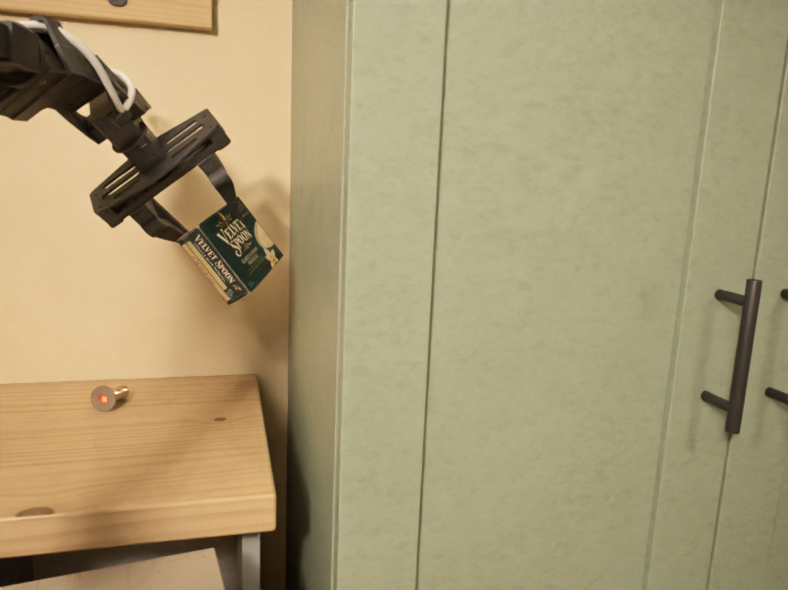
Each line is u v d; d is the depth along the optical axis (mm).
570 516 595
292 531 879
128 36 802
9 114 503
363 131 472
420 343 515
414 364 517
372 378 511
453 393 540
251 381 886
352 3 455
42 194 812
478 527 572
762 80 549
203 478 610
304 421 737
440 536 564
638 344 578
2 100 478
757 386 612
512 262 531
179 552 939
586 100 520
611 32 514
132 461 638
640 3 516
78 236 831
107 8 772
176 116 834
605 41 514
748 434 620
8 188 801
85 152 815
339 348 520
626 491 606
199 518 573
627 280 562
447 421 544
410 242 497
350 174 475
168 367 892
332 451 546
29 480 593
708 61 541
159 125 831
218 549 954
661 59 530
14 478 595
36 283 829
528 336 548
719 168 555
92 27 790
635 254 559
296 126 796
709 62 540
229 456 658
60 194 817
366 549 539
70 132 806
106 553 912
